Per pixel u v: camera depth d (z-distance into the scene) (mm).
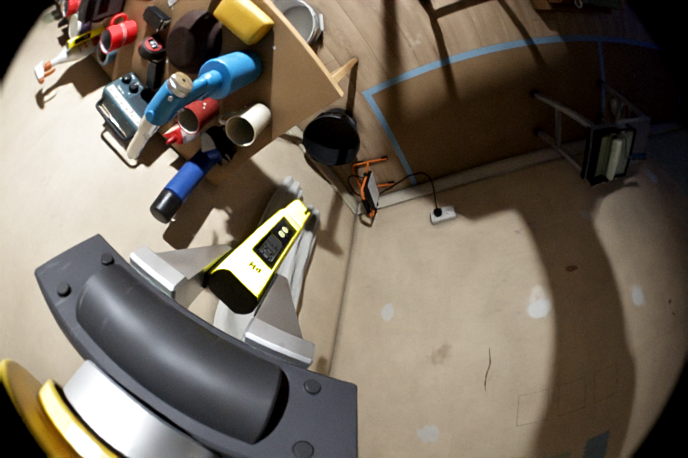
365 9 625
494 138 1021
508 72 679
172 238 532
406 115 1066
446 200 1239
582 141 721
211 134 450
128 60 264
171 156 558
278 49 318
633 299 239
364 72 909
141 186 457
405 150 1254
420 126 1102
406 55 791
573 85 515
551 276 618
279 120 461
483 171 1163
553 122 768
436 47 716
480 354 648
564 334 452
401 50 775
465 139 1090
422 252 1127
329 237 1278
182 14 211
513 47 555
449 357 719
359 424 703
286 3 552
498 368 565
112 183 369
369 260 1310
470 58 704
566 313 490
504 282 761
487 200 1054
